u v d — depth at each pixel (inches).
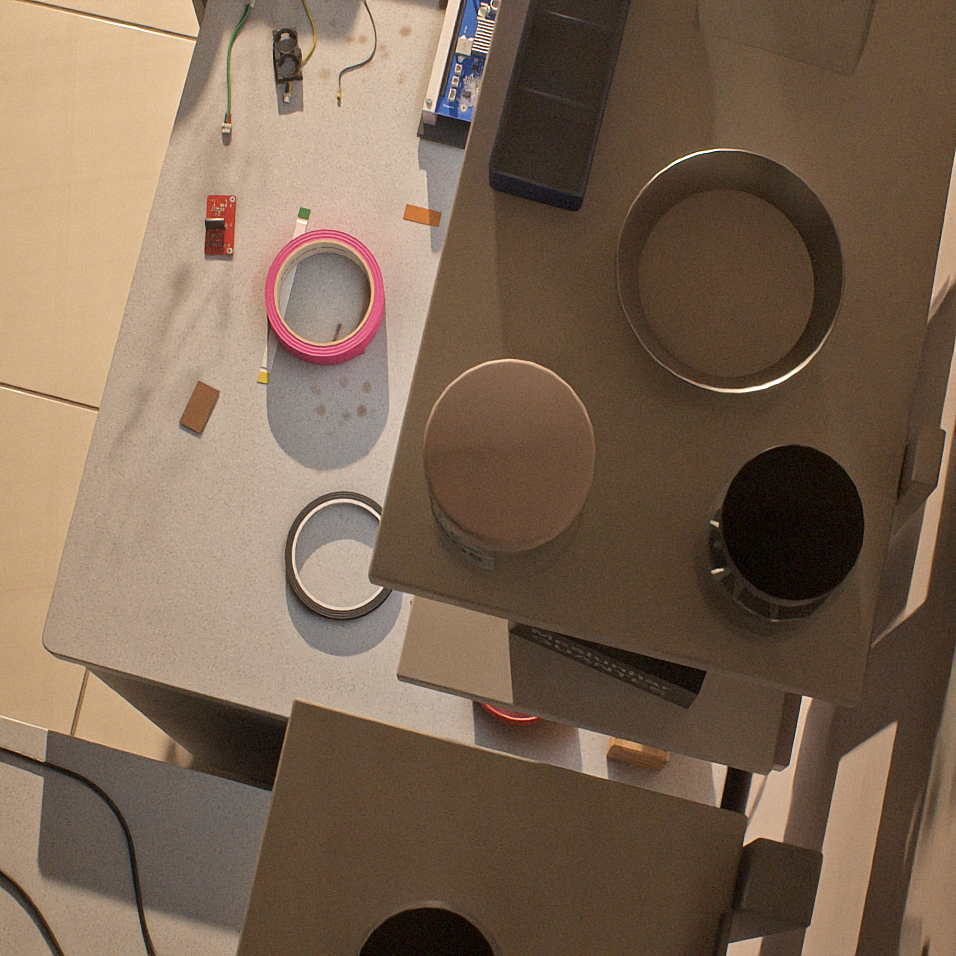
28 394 100.83
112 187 102.92
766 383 36.78
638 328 37.08
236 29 68.59
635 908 35.89
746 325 37.59
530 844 36.12
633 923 35.84
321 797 36.29
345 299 66.82
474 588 37.01
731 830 36.15
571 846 36.11
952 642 35.97
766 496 33.72
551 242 38.28
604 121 38.75
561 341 37.91
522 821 36.20
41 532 99.47
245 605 64.86
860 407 37.65
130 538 65.29
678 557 37.11
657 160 38.60
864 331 37.94
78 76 104.12
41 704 97.82
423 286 66.90
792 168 38.56
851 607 36.93
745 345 37.52
